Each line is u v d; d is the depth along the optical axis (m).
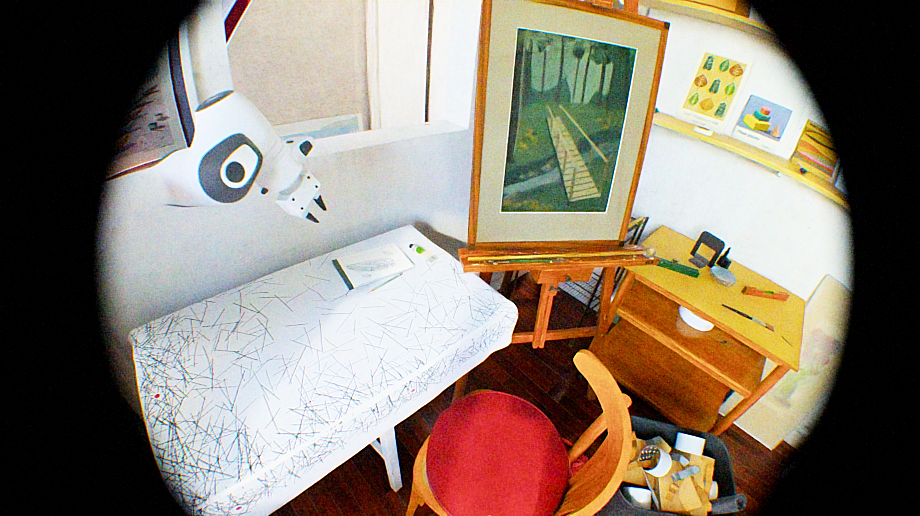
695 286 1.201
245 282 0.979
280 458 0.569
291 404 0.655
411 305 0.919
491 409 0.983
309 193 0.635
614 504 0.861
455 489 0.798
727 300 1.154
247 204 0.872
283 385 0.686
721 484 0.887
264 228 0.942
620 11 0.857
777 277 1.314
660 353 1.649
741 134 1.200
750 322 1.068
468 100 1.248
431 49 1.416
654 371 1.554
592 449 1.401
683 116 1.322
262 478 0.548
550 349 1.830
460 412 0.969
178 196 0.464
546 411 1.532
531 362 1.747
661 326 1.316
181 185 0.442
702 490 0.840
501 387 1.611
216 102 0.433
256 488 0.546
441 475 0.824
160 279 0.788
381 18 1.536
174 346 0.713
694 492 0.836
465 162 1.393
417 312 0.901
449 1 1.241
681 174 1.478
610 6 0.821
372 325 0.848
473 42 1.125
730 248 1.293
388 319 0.870
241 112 0.462
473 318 0.904
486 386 1.606
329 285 0.946
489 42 0.837
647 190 1.625
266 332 0.788
